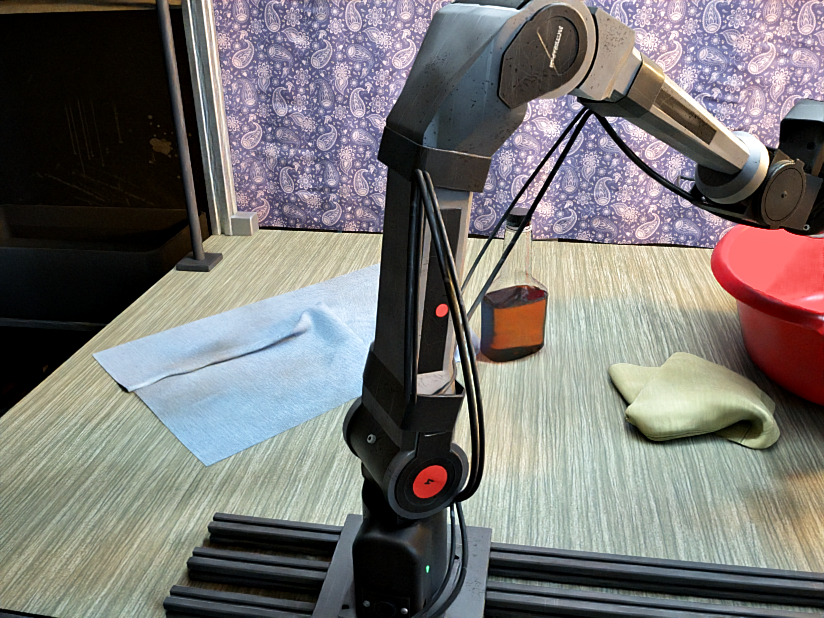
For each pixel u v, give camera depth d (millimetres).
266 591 602
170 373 907
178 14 1881
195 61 1239
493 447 774
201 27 1212
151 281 1795
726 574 586
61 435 804
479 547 607
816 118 571
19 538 659
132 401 865
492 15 402
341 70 1257
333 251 1291
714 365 856
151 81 1970
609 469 737
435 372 480
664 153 1231
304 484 724
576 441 780
